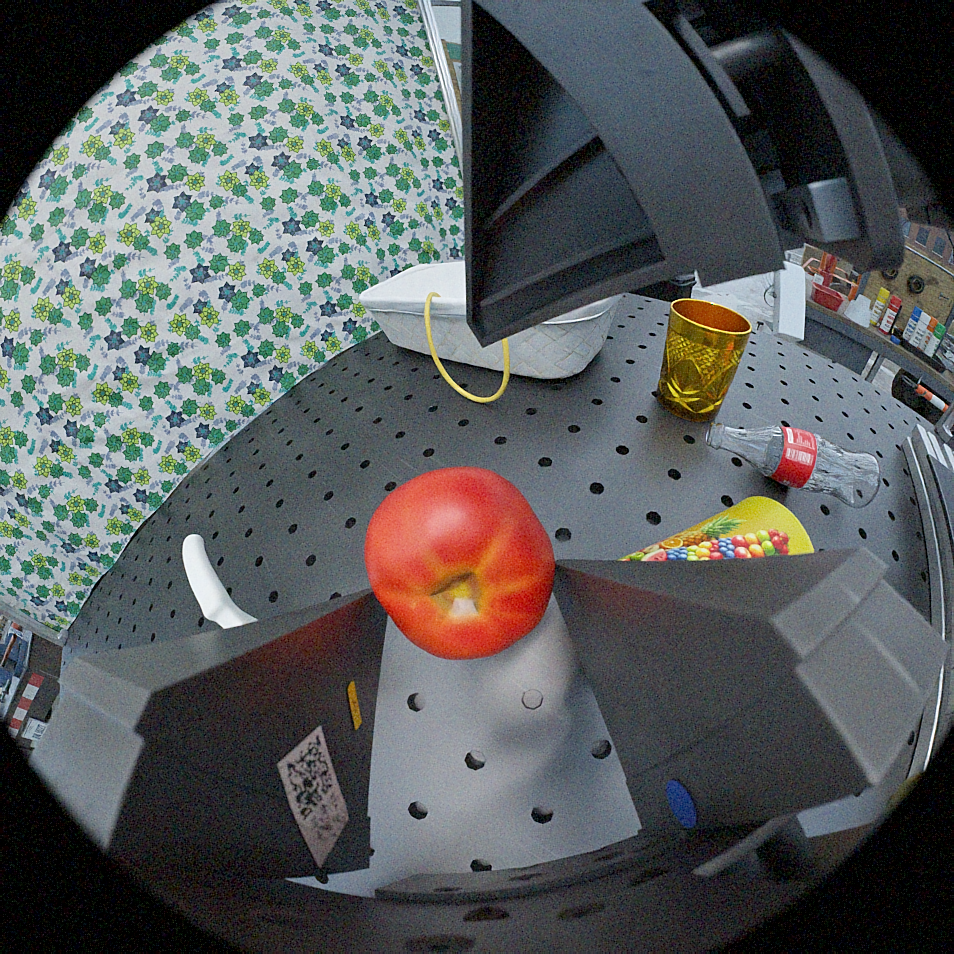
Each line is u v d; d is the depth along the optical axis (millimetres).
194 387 359
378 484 281
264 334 415
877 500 137
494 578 73
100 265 152
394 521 75
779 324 901
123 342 235
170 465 369
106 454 258
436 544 70
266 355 433
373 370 450
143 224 172
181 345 312
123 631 200
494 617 74
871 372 770
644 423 266
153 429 326
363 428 348
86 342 183
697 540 122
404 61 246
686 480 216
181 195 191
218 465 386
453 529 71
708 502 198
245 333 386
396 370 431
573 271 63
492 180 51
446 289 497
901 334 571
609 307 260
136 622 209
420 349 428
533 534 80
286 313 430
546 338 272
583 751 117
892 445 157
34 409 131
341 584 217
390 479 282
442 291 503
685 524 193
